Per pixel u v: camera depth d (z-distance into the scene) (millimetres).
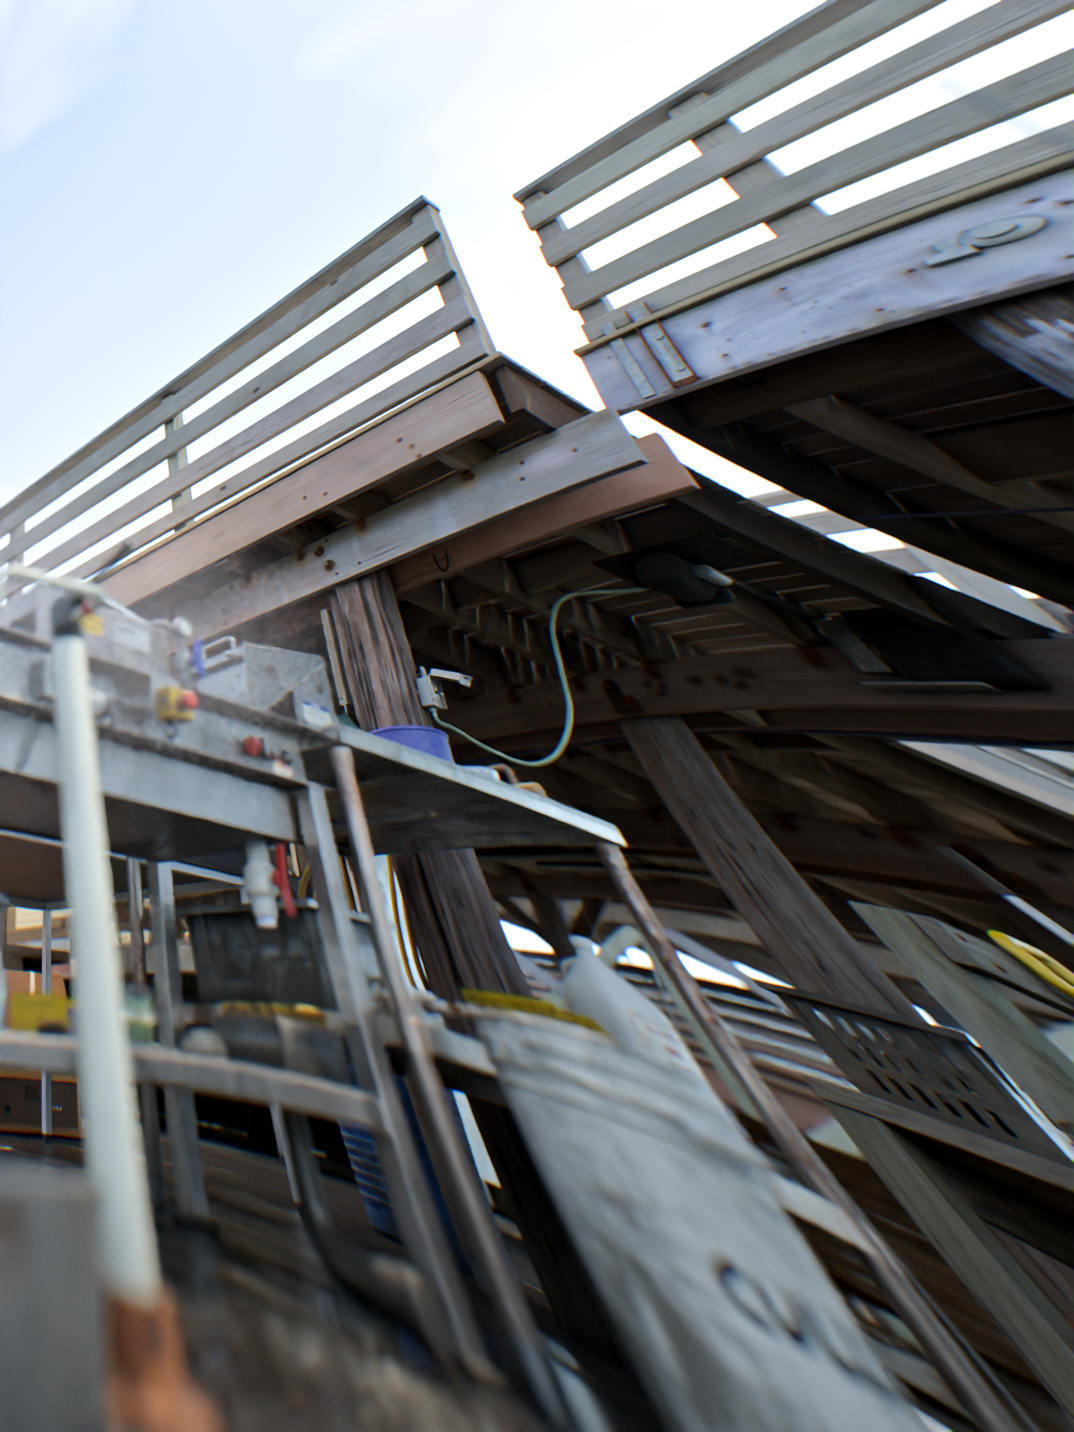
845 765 6002
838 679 4369
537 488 3255
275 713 5976
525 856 7220
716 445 3603
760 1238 1662
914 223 3129
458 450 3532
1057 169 3023
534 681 5349
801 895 4362
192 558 4340
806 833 6131
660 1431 2127
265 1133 5756
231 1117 5959
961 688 4158
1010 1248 4023
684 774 4616
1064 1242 3370
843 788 5805
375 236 4115
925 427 3932
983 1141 3112
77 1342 902
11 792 1925
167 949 2333
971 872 3680
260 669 2355
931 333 3244
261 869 2058
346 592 3821
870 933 7704
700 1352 1631
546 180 4139
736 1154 1679
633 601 4745
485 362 3330
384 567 3896
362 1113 1765
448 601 4617
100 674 1997
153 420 5091
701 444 3602
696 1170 1678
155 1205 2279
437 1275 1713
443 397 3441
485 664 5213
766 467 3719
